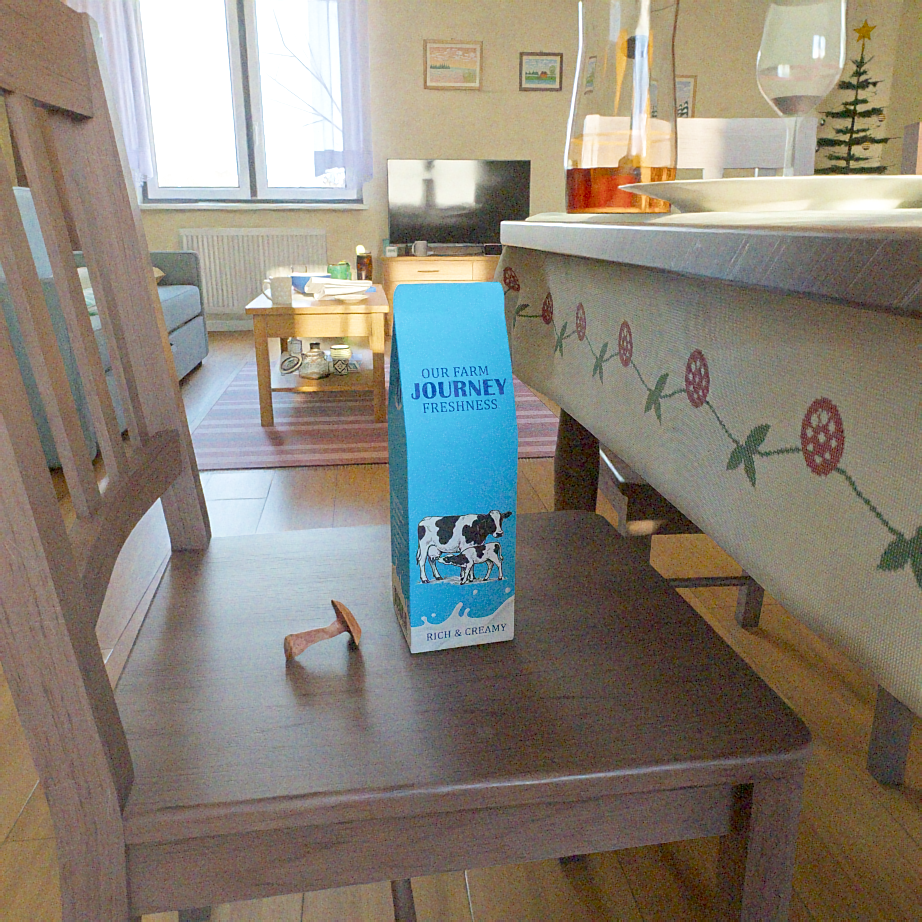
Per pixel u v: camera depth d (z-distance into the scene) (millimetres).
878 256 262
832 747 1192
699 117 5592
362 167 5204
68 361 2325
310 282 3062
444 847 477
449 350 550
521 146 5505
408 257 5171
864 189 460
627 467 1021
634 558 748
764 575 408
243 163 5417
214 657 580
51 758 407
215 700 528
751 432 420
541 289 895
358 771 461
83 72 629
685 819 503
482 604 586
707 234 390
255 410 3259
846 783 1116
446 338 552
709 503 472
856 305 277
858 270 273
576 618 636
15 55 518
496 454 554
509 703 525
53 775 410
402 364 541
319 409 3274
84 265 4079
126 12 4761
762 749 479
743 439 429
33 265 494
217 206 5243
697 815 504
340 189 5298
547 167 5567
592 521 839
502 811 476
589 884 947
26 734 401
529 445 2753
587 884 947
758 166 1311
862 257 271
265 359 2936
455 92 5353
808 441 367
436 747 481
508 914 907
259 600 667
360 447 2731
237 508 2177
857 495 332
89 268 633
